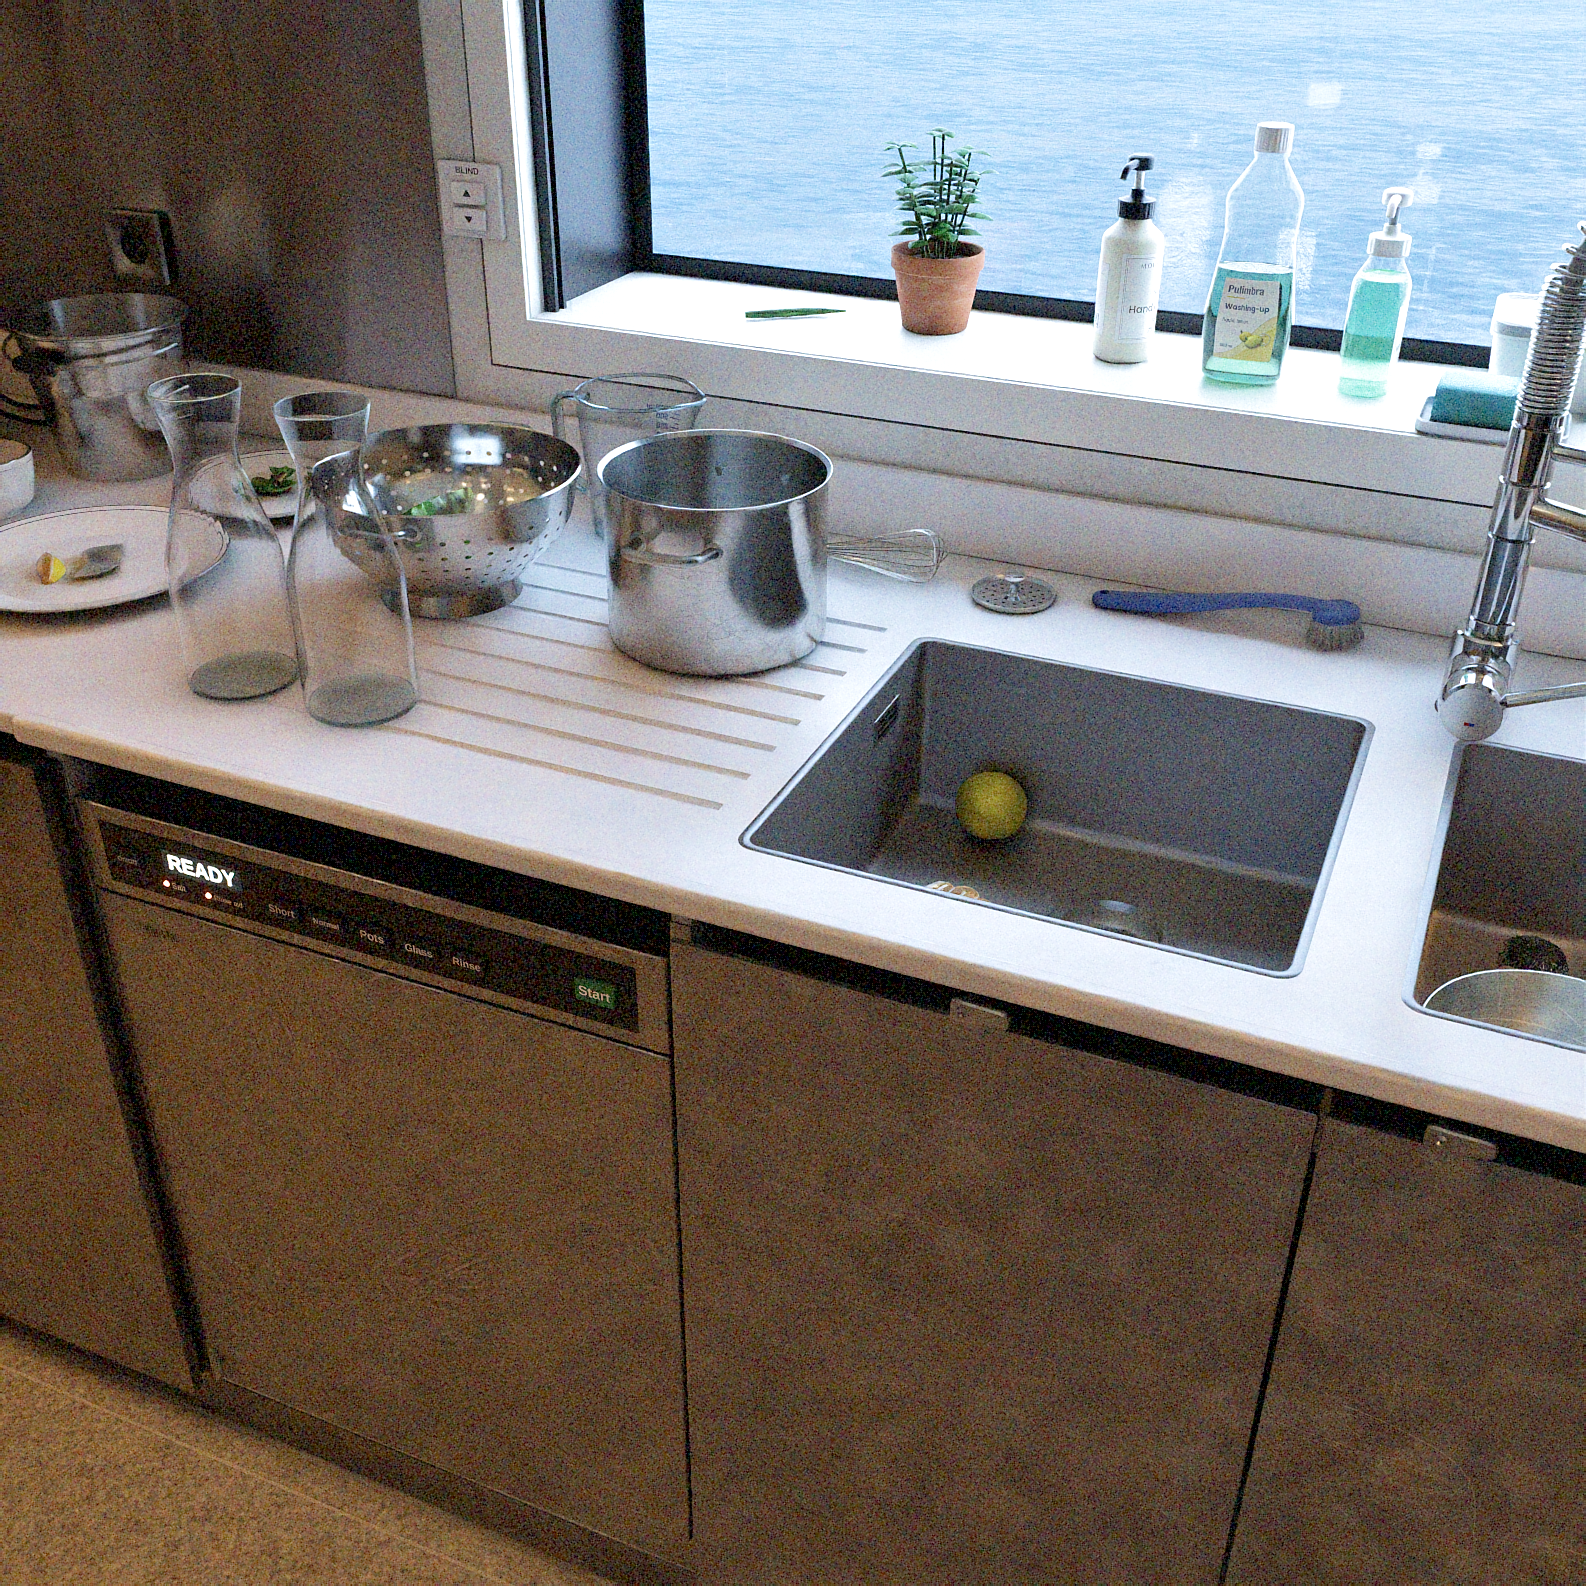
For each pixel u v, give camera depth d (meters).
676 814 1.279
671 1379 1.512
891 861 1.541
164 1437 1.884
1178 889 1.508
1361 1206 1.091
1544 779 1.375
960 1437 1.358
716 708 1.437
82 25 1.865
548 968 1.324
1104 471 1.633
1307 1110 1.076
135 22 1.836
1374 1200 1.085
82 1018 1.587
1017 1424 1.323
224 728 1.391
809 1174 1.286
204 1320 1.798
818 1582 1.532
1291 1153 1.094
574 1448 1.627
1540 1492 1.142
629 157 1.938
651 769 1.338
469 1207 1.514
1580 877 1.402
